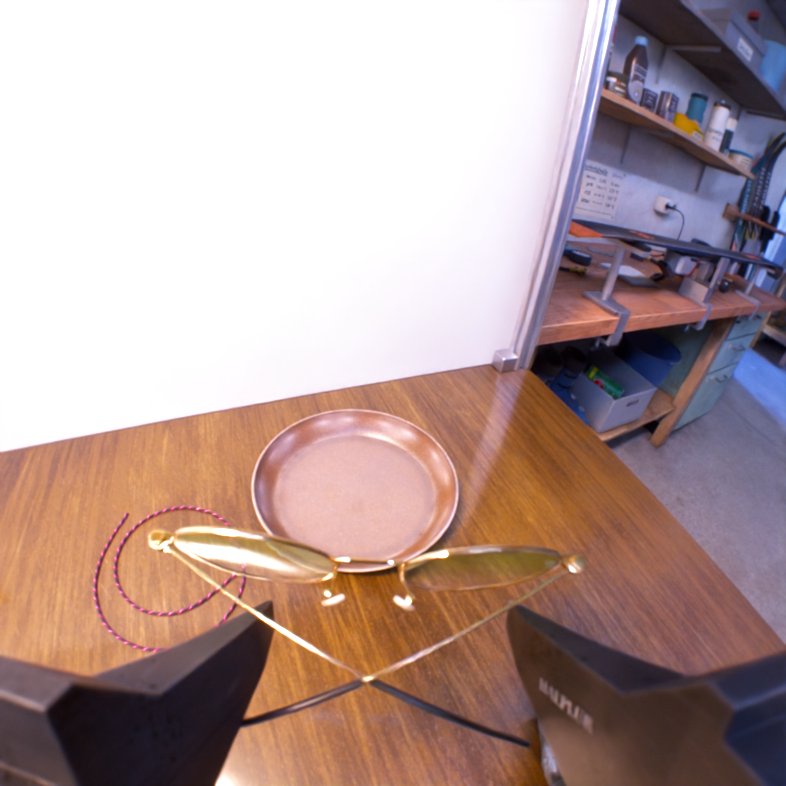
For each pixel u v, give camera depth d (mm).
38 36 173
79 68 203
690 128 948
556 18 314
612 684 56
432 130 365
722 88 1074
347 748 210
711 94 1094
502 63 336
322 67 287
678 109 1091
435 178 403
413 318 515
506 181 436
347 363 517
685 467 1621
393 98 329
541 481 436
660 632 285
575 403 1372
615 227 713
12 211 241
